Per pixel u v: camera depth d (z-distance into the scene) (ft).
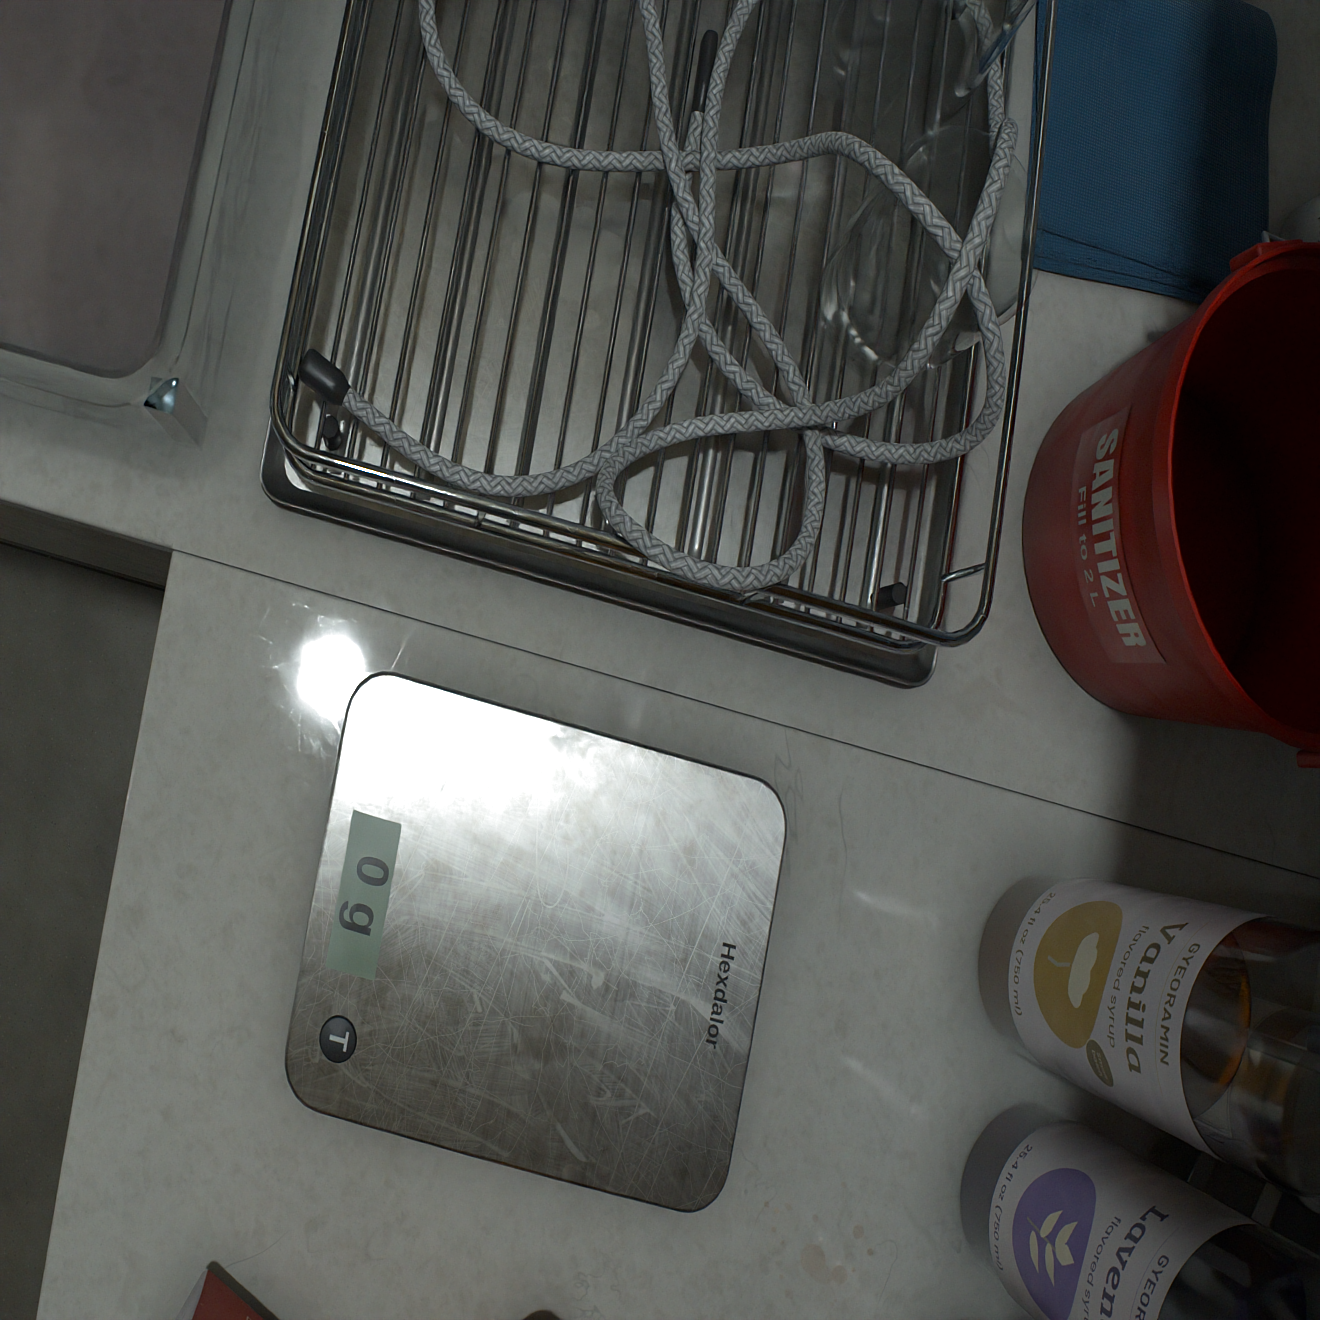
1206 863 1.952
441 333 1.886
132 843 1.960
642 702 1.973
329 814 1.905
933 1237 1.914
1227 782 1.960
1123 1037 1.492
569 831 1.901
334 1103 1.875
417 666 1.977
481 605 1.984
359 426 1.996
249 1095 1.933
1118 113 2.017
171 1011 1.942
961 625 1.979
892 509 1.986
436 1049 1.880
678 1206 1.862
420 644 1.980
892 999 1.940
